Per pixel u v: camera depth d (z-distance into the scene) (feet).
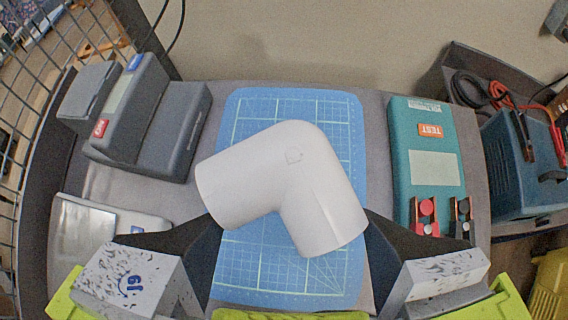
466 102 1.521
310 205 0.353
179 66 2.352
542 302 1.680
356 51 1.934
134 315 0.166
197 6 1.601
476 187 0.840
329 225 0.347
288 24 1.761
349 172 0.901
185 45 2.047
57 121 0.913
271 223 0.856
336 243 0.345
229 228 0.391
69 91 0.721
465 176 0.863
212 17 1.723
